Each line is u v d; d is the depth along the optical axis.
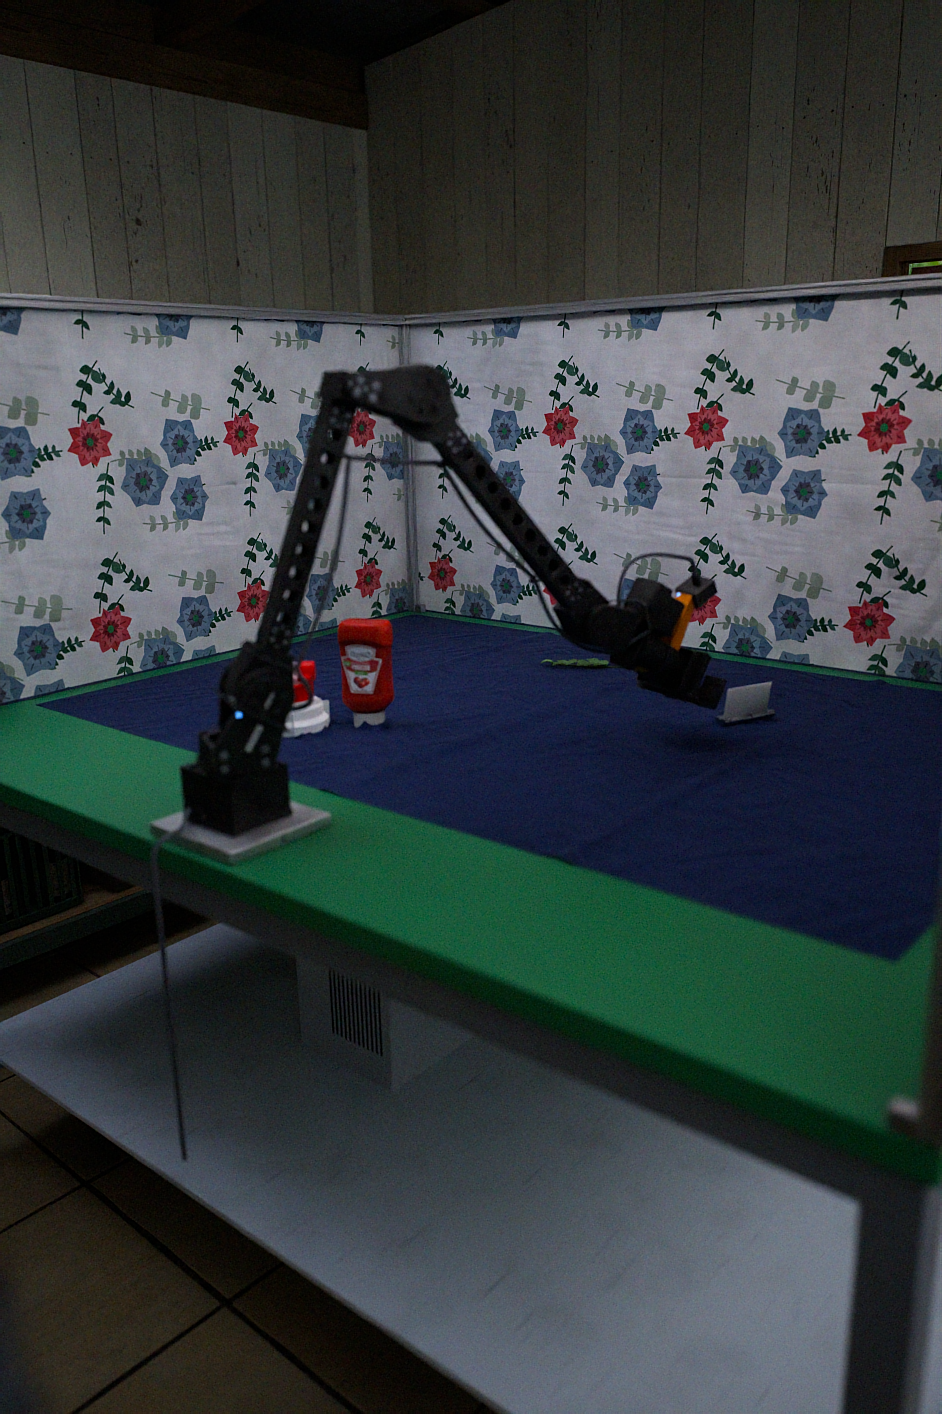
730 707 1.709
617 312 2.155
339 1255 1.437
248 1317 1.642
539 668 2.086
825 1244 1.439
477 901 1.141
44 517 1.915
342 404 1.260
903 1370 0.825
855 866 1.204
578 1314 1.338
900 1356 0.824
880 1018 0.917
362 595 2.536
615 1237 1.458
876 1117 0.793
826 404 1.937
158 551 2.101
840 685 1.926
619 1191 1.541
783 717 1.748
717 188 2.788
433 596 2.627
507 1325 1.324
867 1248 0.821
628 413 2.188
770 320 1.967
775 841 1.274
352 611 2.520
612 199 2.989
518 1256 1.429
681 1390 1.234
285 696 1.282
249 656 1.285
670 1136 1.652
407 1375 1.538
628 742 1.640
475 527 2.499
